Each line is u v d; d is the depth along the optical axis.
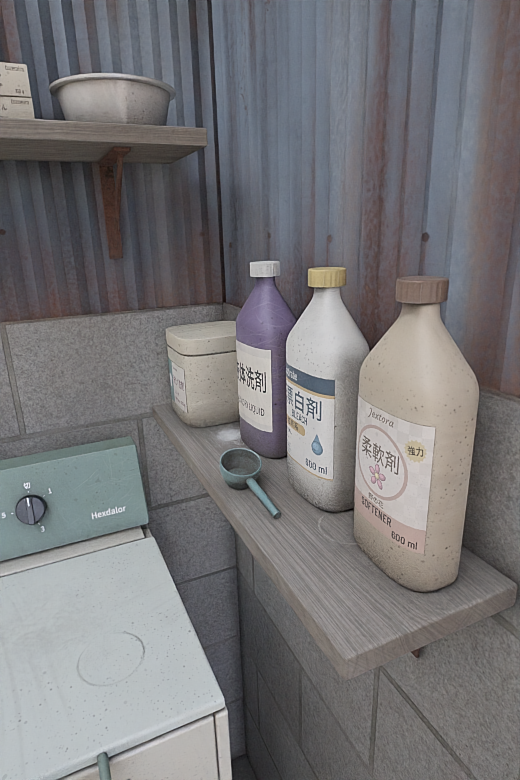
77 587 0.666
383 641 0.347
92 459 0.781
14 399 0.829
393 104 0.453
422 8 0.406
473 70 0.371
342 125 0.533
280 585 0.421
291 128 0.618
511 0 0.334
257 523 0.491
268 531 0.477
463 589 0.394
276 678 0.990
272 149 0.676
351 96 0.504
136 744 0.469
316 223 0.599
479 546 0.436
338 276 0.458
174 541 1.037
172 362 0.755
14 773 0.437
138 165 0.812
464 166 0.391
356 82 0.497
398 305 0.486
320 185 0.583
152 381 0.920
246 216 0.786
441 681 0.514
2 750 0.457
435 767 0.547
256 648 1.081
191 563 1.070
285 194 0.665
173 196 0.853
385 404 0.372
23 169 0.750
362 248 0.524
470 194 0.394
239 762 1.291
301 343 0.481
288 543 0.458
